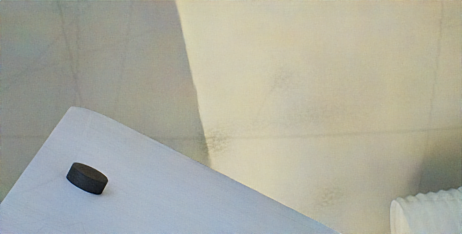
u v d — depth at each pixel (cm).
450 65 45.4
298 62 44.8
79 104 45.4
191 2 42.7
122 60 44.2
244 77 45.1
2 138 46.3
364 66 45.1
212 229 9.1
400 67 45.3
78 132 10.3
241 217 10.4
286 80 45.3
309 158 48.0
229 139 47.1
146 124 46.3
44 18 42.8
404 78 45.6
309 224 12.2
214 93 45.5
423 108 46.7
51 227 6.6
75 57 44.0
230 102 45.9
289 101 46.0
